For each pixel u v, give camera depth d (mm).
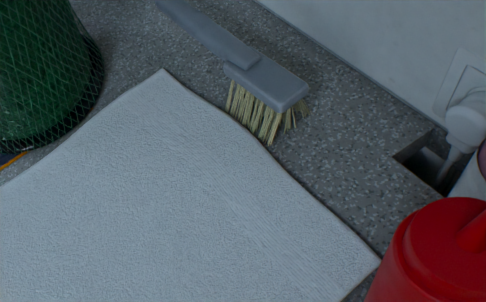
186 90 527
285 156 456
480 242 204
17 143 565
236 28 559
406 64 418
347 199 416
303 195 424
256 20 555
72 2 683
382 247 388
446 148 425
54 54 499
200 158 479
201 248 431
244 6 573
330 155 442
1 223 517
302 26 520
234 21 565
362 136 442
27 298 461
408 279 228
